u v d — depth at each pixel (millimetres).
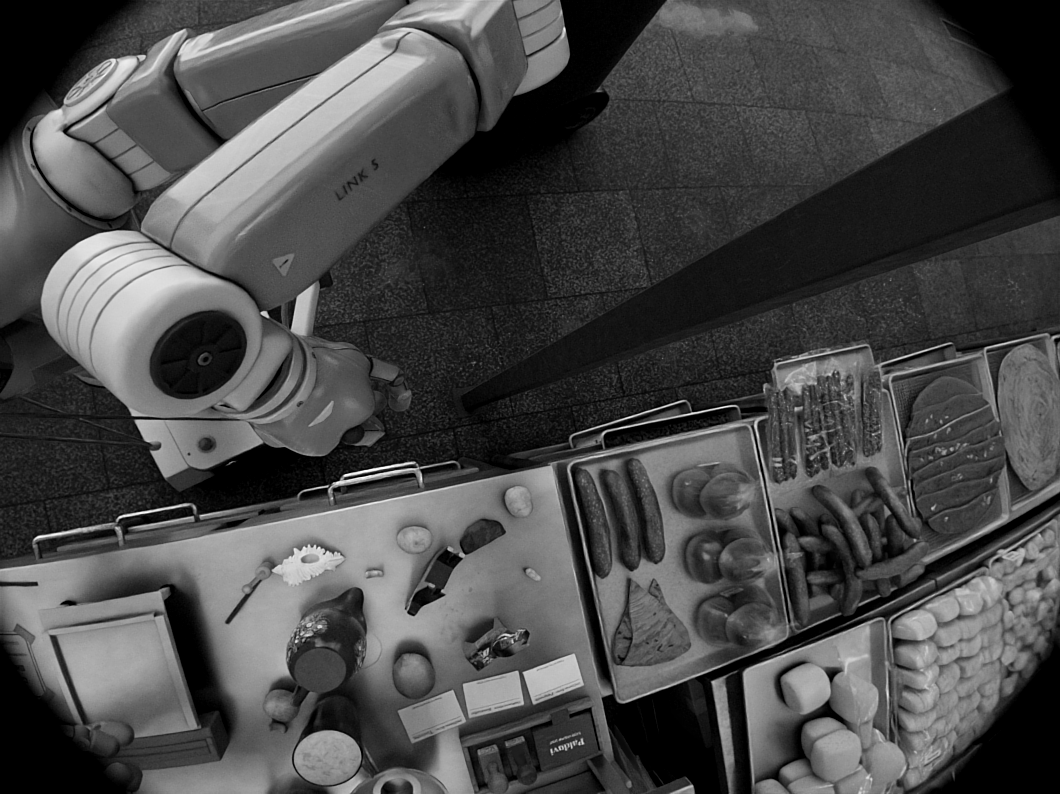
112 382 170
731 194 1971
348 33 293
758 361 1930
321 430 299
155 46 335
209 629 649
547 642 769
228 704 644
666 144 1913
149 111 328
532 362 811
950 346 1710
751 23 2113
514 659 754
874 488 1127
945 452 1244
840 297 2074
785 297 316
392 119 221
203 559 656
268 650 666
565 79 1316
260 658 662
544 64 309
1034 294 2510
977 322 2323
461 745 701
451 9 241
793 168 2075
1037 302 2512
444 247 1650
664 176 1896
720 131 1990
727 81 2031
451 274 1648
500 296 1685
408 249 1619
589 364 604
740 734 1008
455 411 1612
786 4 2197
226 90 329
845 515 1054
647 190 1870
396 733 699
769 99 2084
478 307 1662
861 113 2240
